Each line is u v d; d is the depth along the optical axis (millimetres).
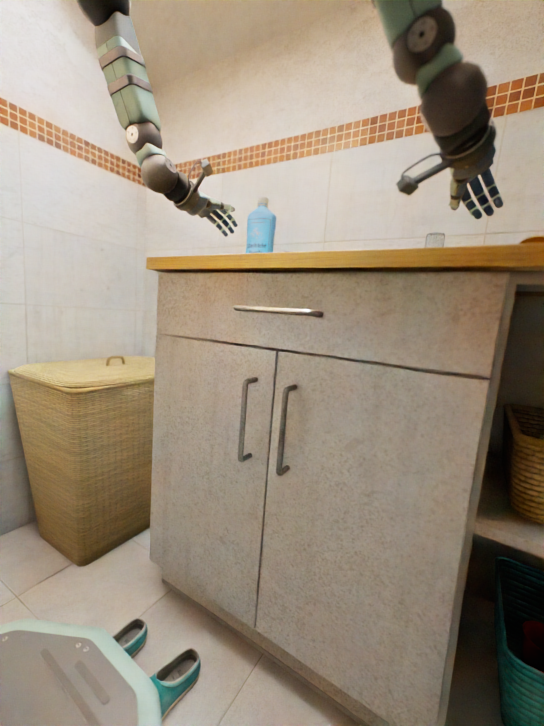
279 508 662
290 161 1021
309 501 625
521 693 539
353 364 561
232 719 654
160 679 692
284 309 577
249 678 724
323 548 618
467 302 468
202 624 835
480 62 770
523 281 449
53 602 870
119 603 877
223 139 1153
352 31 907
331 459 595
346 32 915
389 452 541
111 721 438
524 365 755
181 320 761
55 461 936
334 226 965
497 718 589
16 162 990
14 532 1112
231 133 1134
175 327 773
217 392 722
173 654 761
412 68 409
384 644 572
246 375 678
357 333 553
